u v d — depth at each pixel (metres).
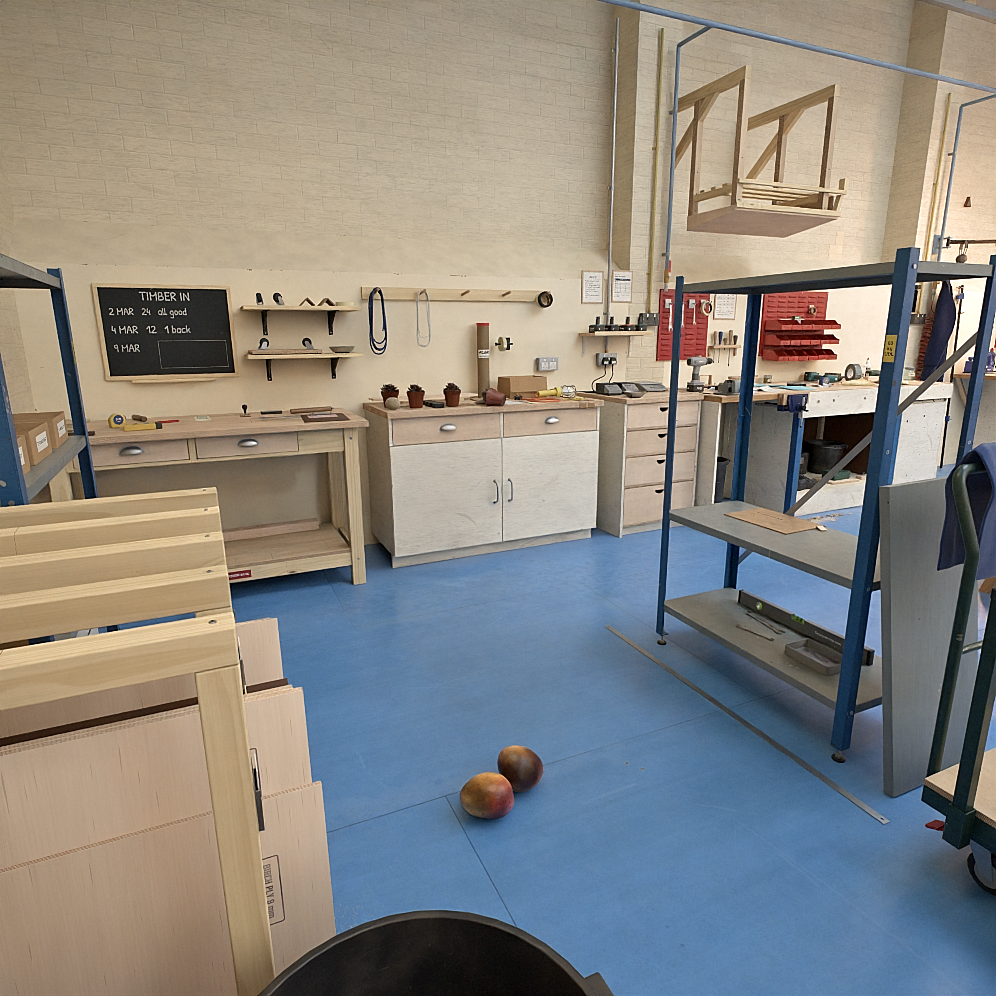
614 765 1.993
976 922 1.454
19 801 0.767
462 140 4.107
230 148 3.597
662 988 1.314
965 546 1.478
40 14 3.150
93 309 3.249
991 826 1.446
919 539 1.815
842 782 1.910
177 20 3.376
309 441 3.204
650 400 4.049
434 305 3.960
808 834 1.713
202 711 0.692
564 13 4.199
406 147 3.978
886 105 5.493
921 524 1.815
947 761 1.931
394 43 3.824
